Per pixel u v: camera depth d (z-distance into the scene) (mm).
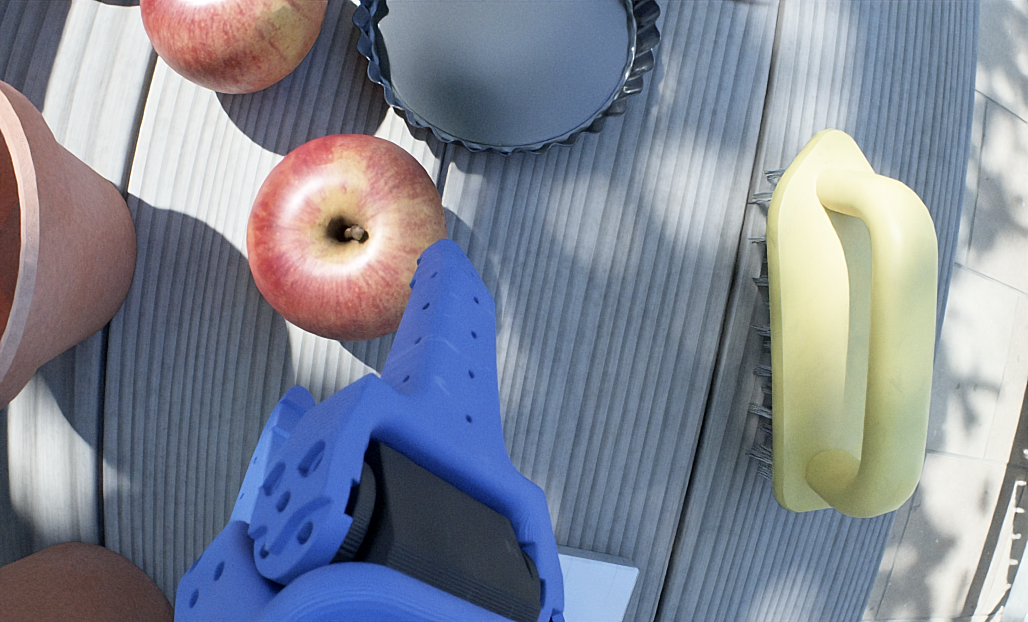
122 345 216
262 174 218
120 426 221
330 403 89
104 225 172
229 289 223
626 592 273
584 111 240
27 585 166
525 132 237
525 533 106
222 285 222
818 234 237
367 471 80
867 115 271
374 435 90
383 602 67
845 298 245
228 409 232
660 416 275
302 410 149
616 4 233
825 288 242
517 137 236
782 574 308
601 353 264
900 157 279
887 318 201
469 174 237
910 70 272
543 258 250
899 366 203
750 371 281
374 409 85
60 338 160
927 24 269
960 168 289
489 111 232
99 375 217
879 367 206
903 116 275
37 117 123
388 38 216
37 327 129
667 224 259
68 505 220
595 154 247
